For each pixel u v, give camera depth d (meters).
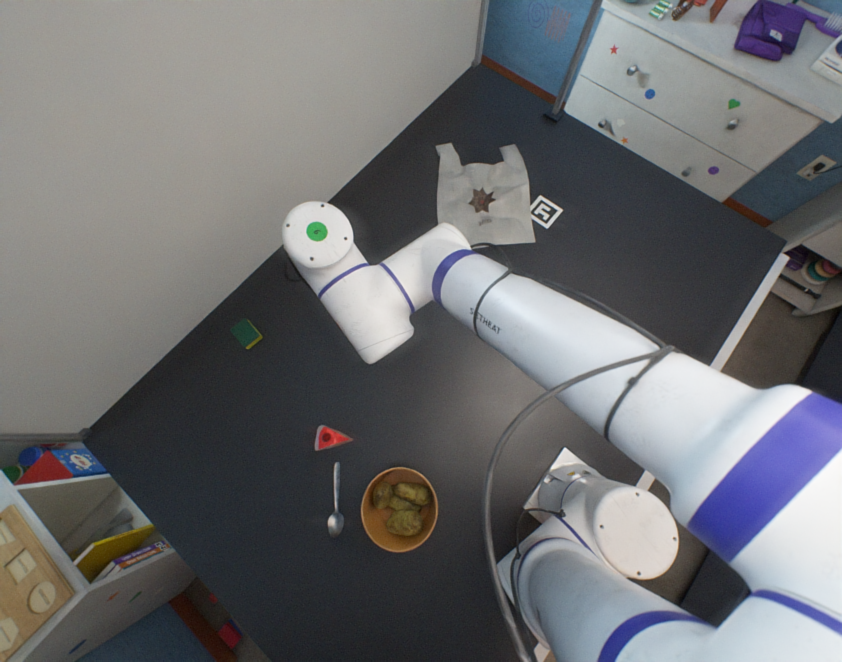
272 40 0.727
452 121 1.281
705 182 1.532
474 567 0.880
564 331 0.326
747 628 0.178
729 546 0.210
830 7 1.232
